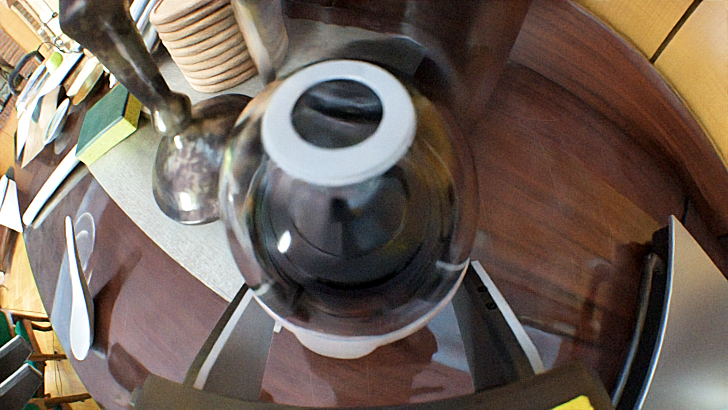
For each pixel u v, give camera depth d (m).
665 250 0.123
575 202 0.176
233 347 0.070
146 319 0.152
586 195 0.178
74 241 0.128
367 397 0.139
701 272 0.098
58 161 0.216
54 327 0.136
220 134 0.165
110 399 0.120
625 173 0.184
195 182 0.160
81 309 0.142
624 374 0.092
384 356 0.148
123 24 0.066
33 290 0.936
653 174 0.184
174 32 0.141
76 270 0.129
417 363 0.146
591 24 0.133
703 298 0.089
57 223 0.181
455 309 0.099
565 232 0.168
